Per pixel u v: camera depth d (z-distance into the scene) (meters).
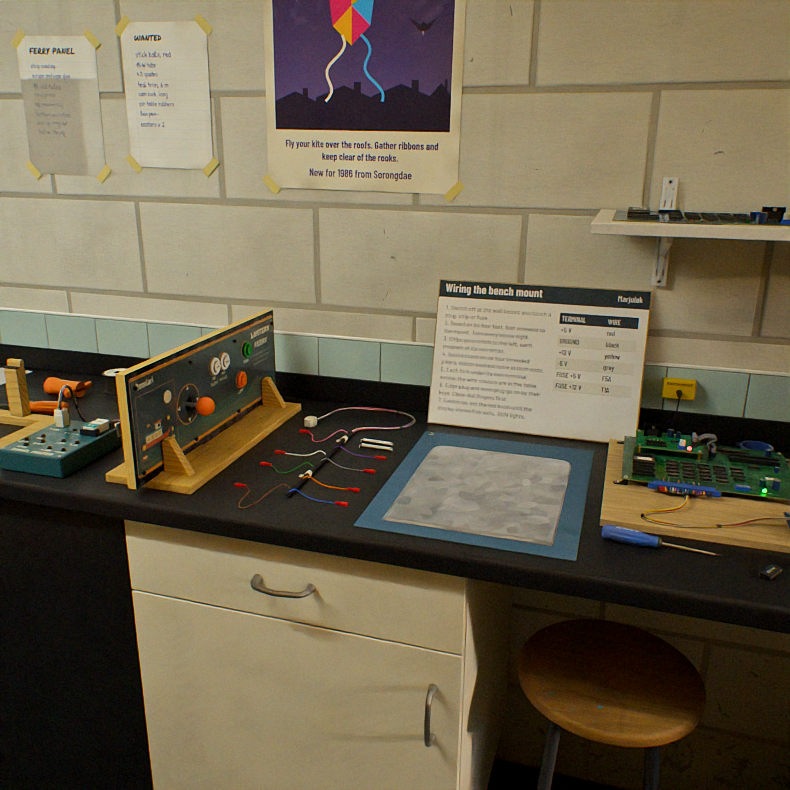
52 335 1.966
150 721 1.444
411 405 1.712
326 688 1.291
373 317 1.692
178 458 1.331
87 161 1.793
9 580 1.447
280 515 1.231
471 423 1.609
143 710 1.442
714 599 1.019
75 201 1.837
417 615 1.191
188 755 1.440
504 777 1.888
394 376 1.710
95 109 1.746
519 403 1.577
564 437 1.555
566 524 1.203
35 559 1.410
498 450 1.491
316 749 1.338
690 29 1.350
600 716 1.215
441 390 1.624
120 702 1.454
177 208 1.759
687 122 1.394
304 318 1.744
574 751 1.868
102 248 1.853
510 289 1.569
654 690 1.274
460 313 1.602
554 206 1.506
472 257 1.586
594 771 1.866
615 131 1.434
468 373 1.605
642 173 1.441
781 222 1.197
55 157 1.816
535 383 1.565
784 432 1.488
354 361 1.729
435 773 1.273
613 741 1.182
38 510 1.371
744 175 1.392
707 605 1.022
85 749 1.524
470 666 1.270
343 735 1.310
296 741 1.347
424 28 1.481
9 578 1.446
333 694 1.290
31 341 1.993
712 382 1.507
